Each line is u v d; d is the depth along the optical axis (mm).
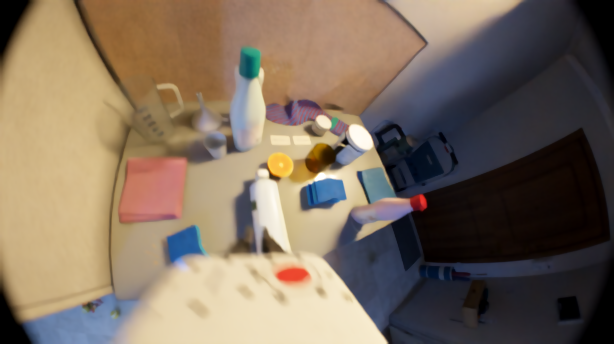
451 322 700
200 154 330
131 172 232
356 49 351
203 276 54
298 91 466
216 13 193
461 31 276
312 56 353
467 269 1122
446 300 973
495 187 927
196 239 238
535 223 540
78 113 115
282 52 323
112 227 182
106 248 167
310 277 66
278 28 263
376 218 355
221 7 186
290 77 405
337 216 411
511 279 627
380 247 1464
